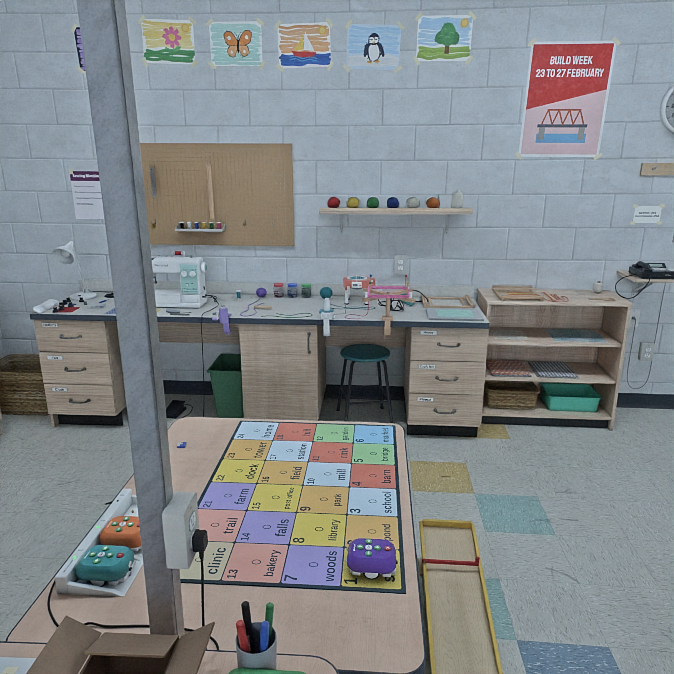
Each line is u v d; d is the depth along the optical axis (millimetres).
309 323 3287
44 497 2922
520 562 2453
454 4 3322
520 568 2418
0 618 2179
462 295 3764
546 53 3359
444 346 3250
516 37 3348
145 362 980
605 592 2295
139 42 3500
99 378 3511
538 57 3367
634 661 1995
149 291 965
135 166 902
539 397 3875
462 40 3368
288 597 1422
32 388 3757
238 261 3845
